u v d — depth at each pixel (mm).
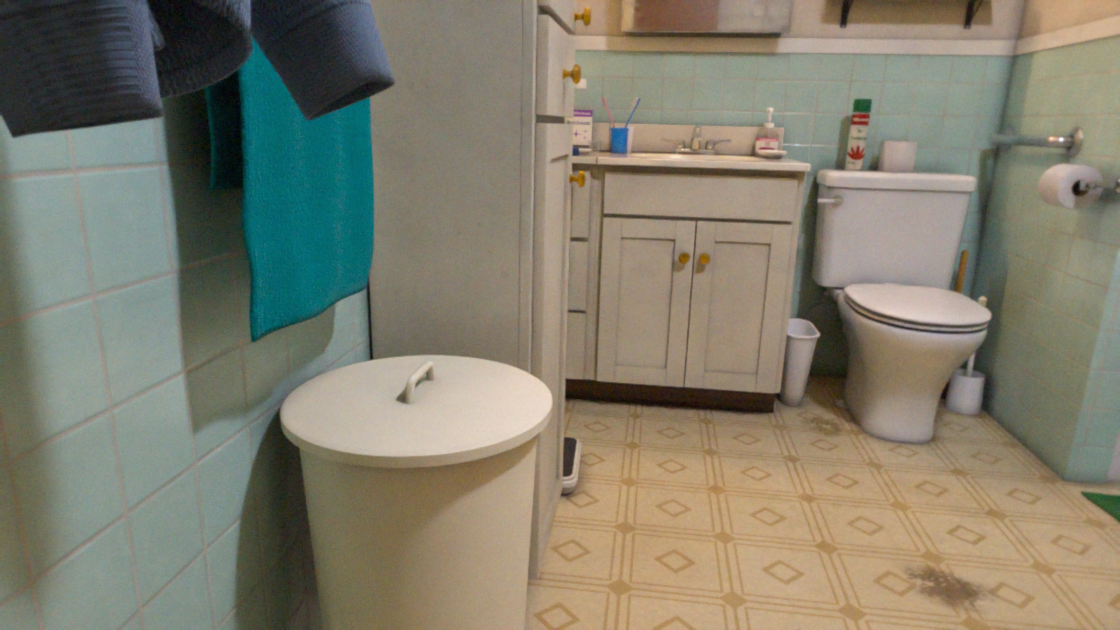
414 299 1234
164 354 733
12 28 330
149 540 728
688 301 2246
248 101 703
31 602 589
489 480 872
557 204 1385
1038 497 1886
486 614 931
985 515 1790
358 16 473
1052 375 2067
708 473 1970
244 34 424
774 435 2226
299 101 491
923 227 2395
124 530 691
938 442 2206
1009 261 2356
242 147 782
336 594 913
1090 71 1973
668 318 2277
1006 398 2321
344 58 473
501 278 1203
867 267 2458
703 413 2382
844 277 2478
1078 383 1940
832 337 2742
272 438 957
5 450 556
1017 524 1753
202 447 806
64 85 337
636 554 1589
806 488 1902
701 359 2289
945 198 2359
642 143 2635
